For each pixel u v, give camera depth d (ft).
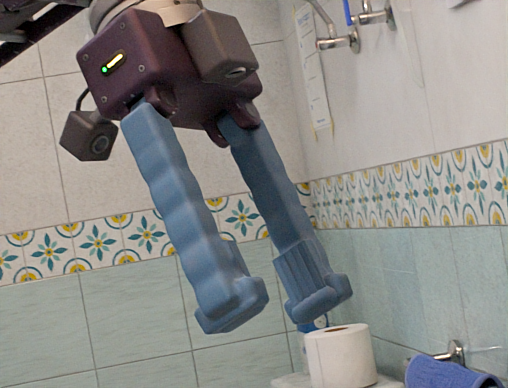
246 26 8.467
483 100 4.881
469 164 5.160
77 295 8.240
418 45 5.574
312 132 8.095
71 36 8.274
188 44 2.213
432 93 5.496
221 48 2.175
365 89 6.604
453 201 5.452
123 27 2.152
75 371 8.226
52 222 8.225
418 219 6.032
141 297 8.308
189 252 2.046
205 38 2.192
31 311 8.189
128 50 2.146
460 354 5.706
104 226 8.274
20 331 8.174
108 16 2.257
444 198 5.571
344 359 6.649
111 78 2.167
